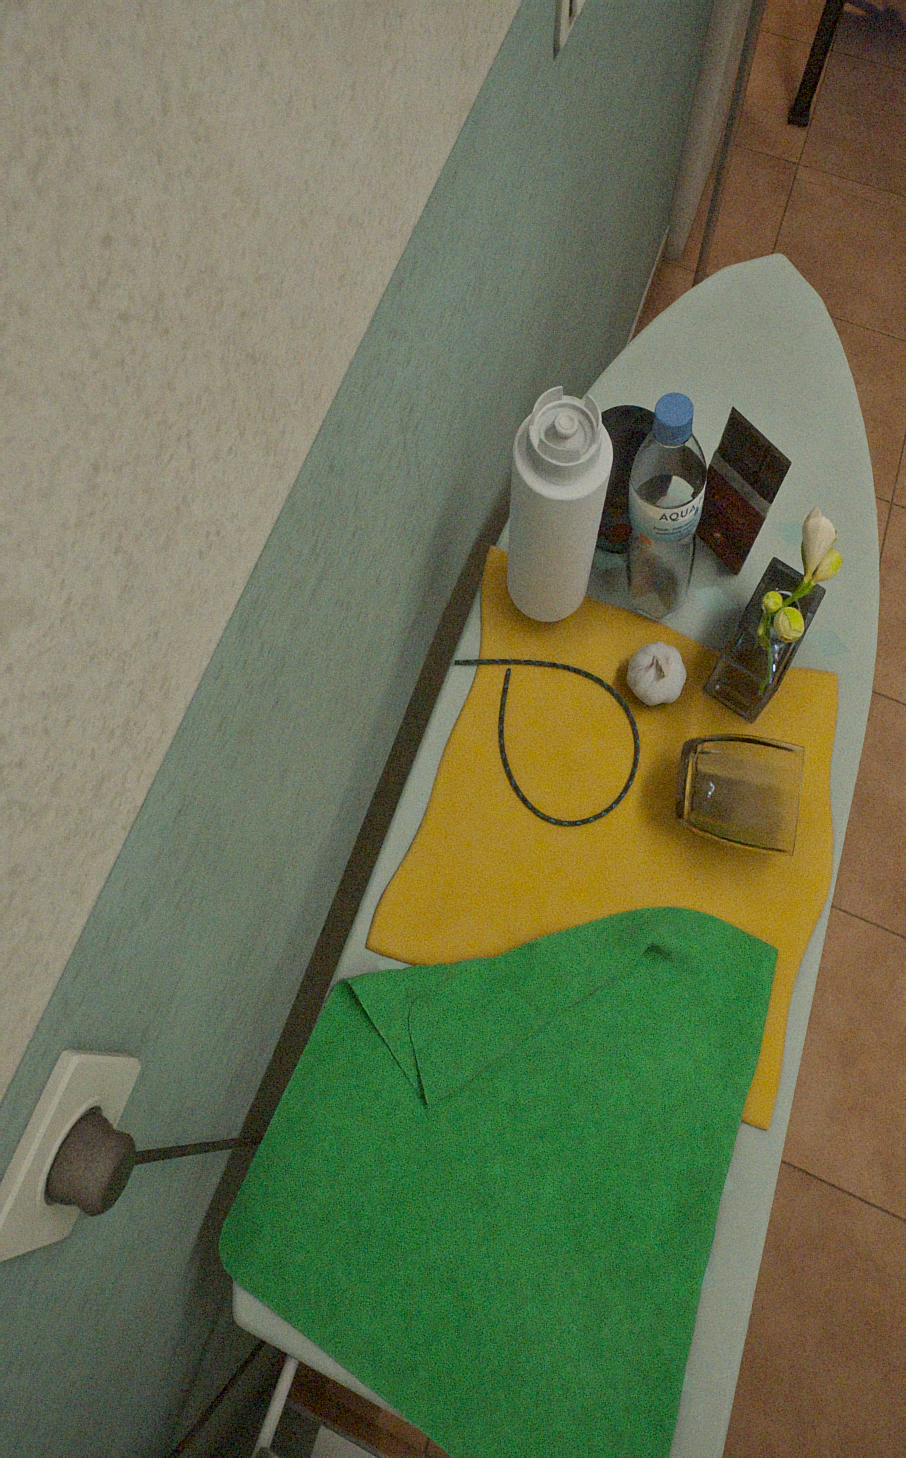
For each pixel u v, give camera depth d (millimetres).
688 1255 599
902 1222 1389
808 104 2191
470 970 665
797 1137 1432
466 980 663
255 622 447
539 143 707
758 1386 1319
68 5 225
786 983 664
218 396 351
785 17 2343
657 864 699
